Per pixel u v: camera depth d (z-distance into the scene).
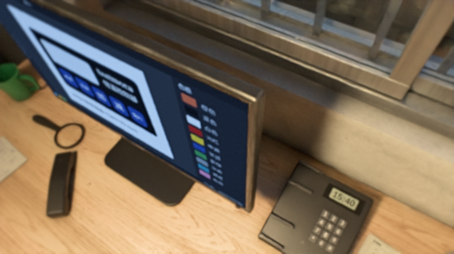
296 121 0.742
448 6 0.427
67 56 0.571
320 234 0.685
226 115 0.409
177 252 0.718
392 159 0.652
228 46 0.747
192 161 0.607
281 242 0.696
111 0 0.849
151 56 0.408
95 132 0.901
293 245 0.689
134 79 0.484
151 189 0.789
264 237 0.695
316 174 0.724
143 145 0.709
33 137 0.902
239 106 0.377
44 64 0.682
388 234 0.716
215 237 0.732
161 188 0.789
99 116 0.737
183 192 0.781
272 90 0.700
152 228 0.749
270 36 0.658
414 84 0.592
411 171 0.648
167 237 0.736
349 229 0.676
